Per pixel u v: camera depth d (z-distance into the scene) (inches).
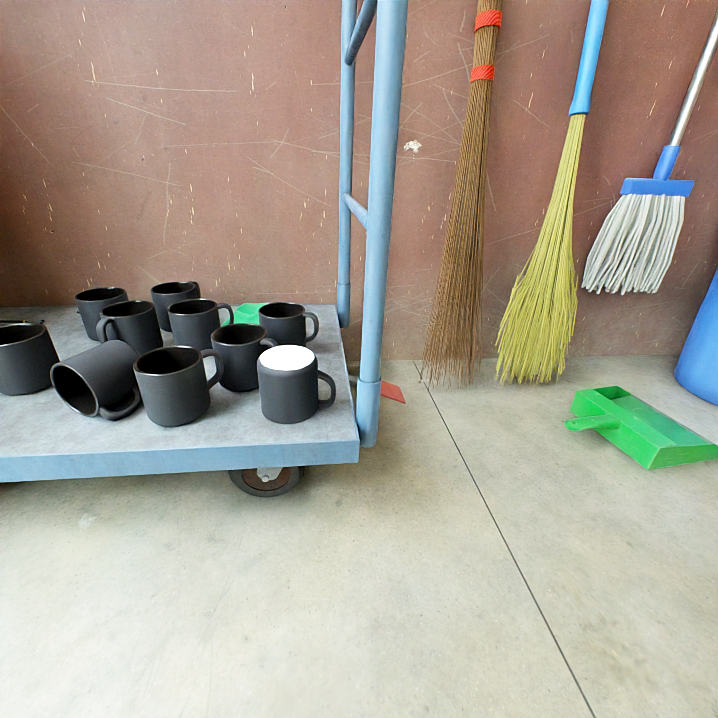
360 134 31.69
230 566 20.71
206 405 20.46
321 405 21.41
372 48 29.00
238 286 36.74
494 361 43.60
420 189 34.33
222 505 24.28
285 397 19.32
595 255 36.60
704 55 29.23
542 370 37.81
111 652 16.96
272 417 20.15
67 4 25.94
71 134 29.46
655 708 15.93
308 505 24.54
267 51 28.37
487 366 42.45
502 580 20.59
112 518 23.12
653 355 46.66
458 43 29.46
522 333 36.18
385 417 33.28
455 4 28.29
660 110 33.42
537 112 32.40
